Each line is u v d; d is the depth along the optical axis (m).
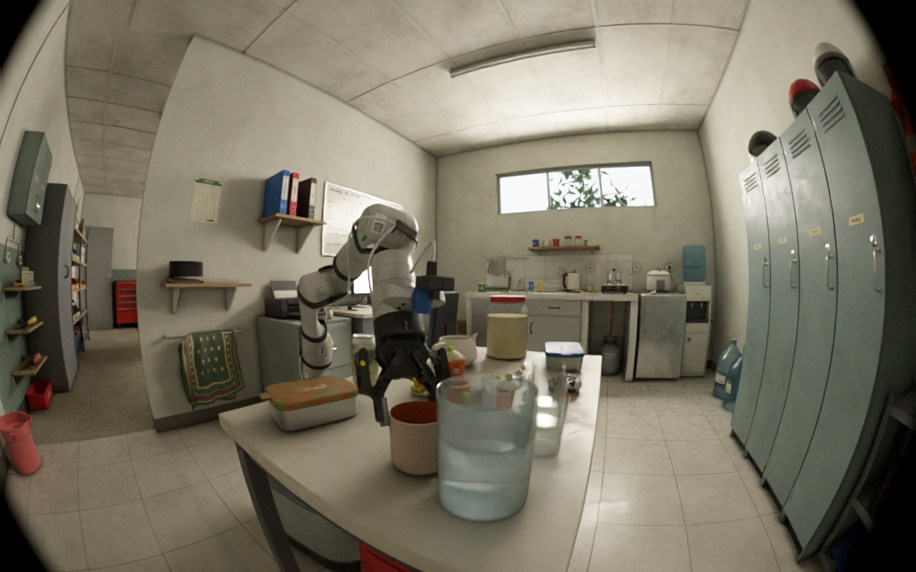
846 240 0.334
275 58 1.765
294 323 1.706
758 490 0.632
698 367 2.297
